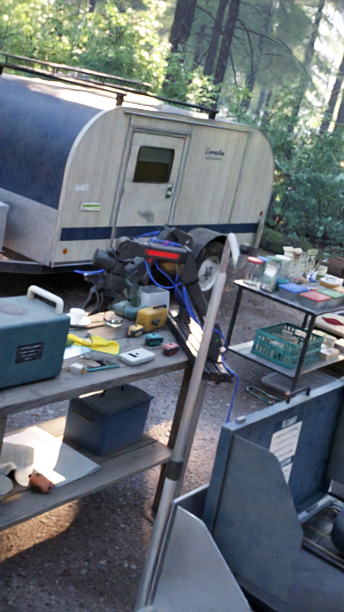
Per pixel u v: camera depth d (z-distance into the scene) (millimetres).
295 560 1327
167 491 1408
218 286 1301
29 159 5426
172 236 3055
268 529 1356
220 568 1357
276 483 1337
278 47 26353
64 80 5698
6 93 5790
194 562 1393
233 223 7108
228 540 1413
